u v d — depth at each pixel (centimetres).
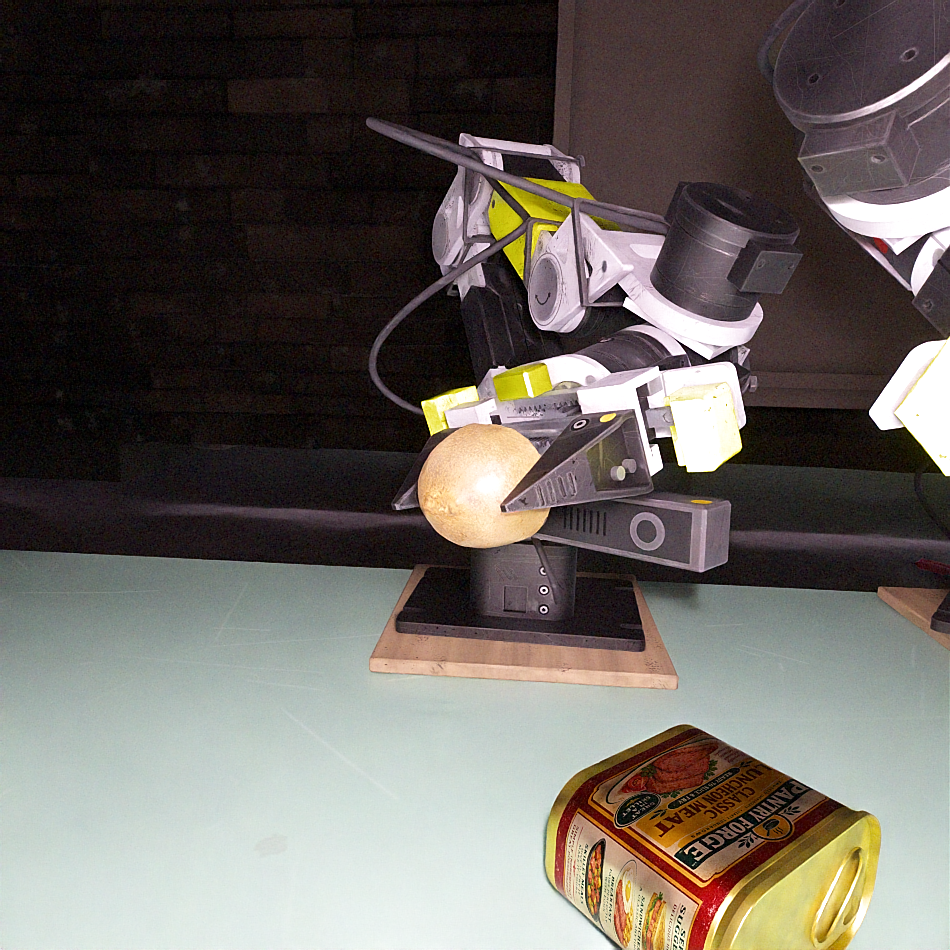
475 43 337.5
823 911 26.1
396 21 330.9
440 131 338.0
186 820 34.0
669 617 60.0
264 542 329.1
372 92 337.8
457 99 334.9
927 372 18.5
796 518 396.5
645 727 43.1
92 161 356.1
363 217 349.0
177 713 43.4
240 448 579.6
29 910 28.6
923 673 51.0
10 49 350.1
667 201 193.6
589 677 47.8
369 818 34.5
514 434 28.9
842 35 20.8
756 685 48.6
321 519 370.9
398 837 33.2
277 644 53.1
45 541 322.8
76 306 371.1
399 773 38.0
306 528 353.7
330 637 54.5
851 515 406.3
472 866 31.6
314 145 344.8
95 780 36.9
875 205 23.3
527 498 26.6
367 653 52.0
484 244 57.6
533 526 29.5
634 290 36.5
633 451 28.8
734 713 44.9
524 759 39.6
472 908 29.3
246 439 375.5
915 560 325.5
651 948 24.6
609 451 28.2
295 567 70.2
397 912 29.0
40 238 366.4
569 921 28.7
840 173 21.0
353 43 342.6
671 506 32.8
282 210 351.8
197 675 48.1
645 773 29.1
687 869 24.3
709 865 24.2
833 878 26.6
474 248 57.1
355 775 37.8
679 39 186.0
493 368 53.6
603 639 51.0
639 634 51.6
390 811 35.0
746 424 349.8
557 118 189.6
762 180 190.4
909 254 25.3
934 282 23.3
